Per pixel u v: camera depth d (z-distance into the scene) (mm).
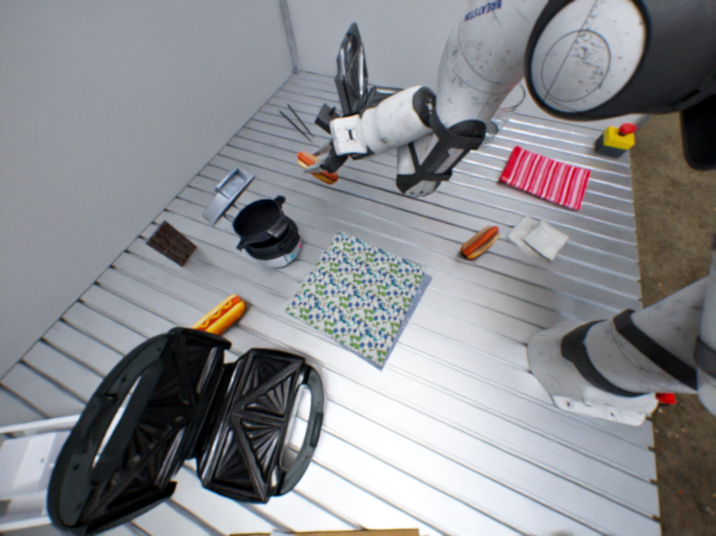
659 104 167
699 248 1649
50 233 541
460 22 278
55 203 533
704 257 1619
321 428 451
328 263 646
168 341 348
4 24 408
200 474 406
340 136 486
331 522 424
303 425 489
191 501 442
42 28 443
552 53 173
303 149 852
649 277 1569
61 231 556
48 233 538
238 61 815
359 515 427
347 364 537
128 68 569
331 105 961
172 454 378
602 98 170
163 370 356
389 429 485
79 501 256
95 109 541
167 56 630
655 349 315
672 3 129
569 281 606
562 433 470
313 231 697
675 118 2241
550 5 167
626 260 633
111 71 544
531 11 219
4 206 471
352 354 546
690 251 1641
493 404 494
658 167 1983
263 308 600
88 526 275
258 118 939
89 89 522
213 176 807
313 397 463
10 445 444
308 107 960
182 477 458
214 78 760
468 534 412
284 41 965
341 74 706
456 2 726
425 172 460
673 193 1861
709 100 194
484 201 725
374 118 468
